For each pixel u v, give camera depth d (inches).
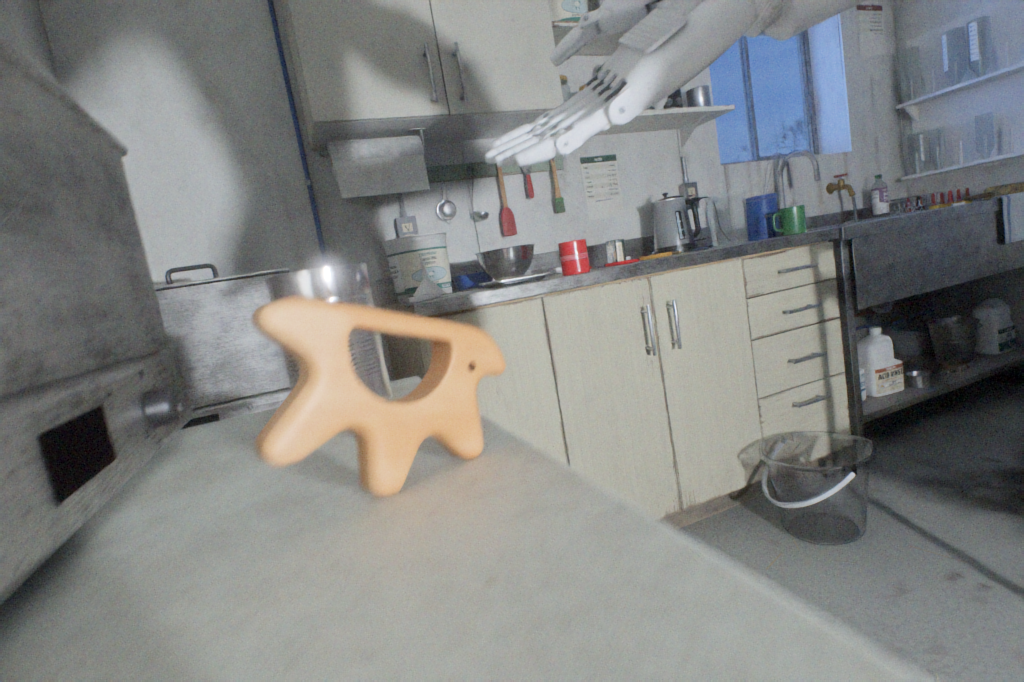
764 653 4.31
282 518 8.84
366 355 16.15
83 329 10.46
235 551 7.89
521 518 7.38
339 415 8.28
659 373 65.31
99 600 7.10
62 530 8.11
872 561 58.17
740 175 97.87
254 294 52.32
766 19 12.57
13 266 8.37
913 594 52.20
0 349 7.53
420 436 9.25
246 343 52.38
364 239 74.26
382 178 66.08
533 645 4.85
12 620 6.96
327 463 11.48
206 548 8.17
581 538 6.58
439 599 5.81
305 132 70.76
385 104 62.53
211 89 66.56
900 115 112.73
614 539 6.43
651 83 12.42
